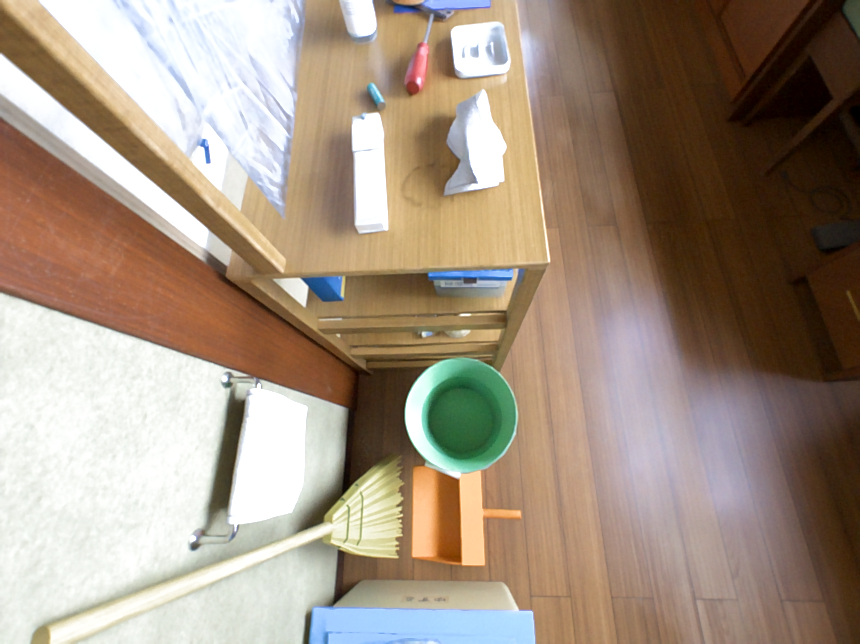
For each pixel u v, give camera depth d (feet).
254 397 1.623
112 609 1.033
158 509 1.295
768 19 4.118
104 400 1.113
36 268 0.924
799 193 4.100
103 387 1.111
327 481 2.872
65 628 0.928
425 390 3.110
